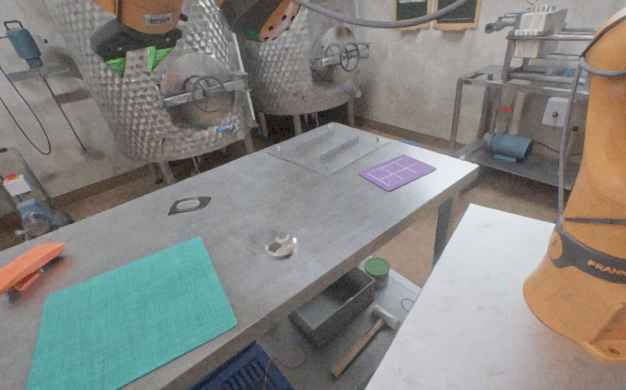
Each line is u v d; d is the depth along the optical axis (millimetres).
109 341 515
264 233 717
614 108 337
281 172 960
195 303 564
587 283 393
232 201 847
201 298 572
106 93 1887
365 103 3262
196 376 481
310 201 809
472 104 2411
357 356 1058
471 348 431
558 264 418
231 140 2244
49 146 2234
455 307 487
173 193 916
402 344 446
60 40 2227
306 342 1120
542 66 1814
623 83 310
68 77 2325
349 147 1052
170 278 623
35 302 607
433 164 908
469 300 496
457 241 609
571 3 1746
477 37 2184
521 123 2204
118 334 525
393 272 1353
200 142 2098
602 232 358
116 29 428
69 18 1676
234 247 686
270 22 382
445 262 567
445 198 816
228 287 590
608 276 371
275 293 567
